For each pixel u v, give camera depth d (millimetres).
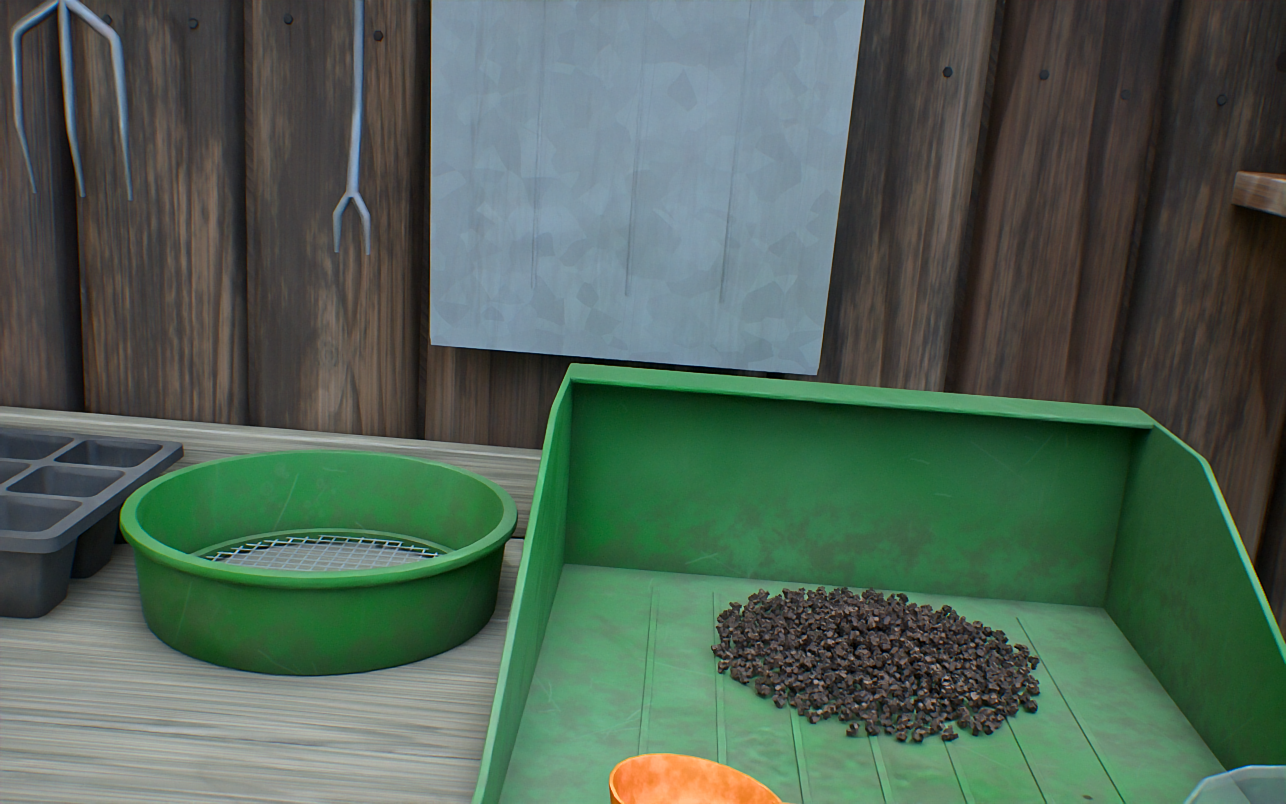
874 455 760
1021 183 785
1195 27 763
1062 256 793
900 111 774
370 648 635
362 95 740
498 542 673
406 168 799
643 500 772
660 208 744
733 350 774
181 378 834
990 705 634
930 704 616
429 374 834
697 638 695
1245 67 762
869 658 676
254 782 538
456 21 710
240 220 819
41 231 815
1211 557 633
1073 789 572
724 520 774
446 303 771
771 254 751
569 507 775
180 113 791
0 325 828
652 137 729
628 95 721
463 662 658
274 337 827
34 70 790
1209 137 774
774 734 600
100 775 534
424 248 826
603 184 740
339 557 764
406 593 634
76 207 827
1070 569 774
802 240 747
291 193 801
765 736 598
